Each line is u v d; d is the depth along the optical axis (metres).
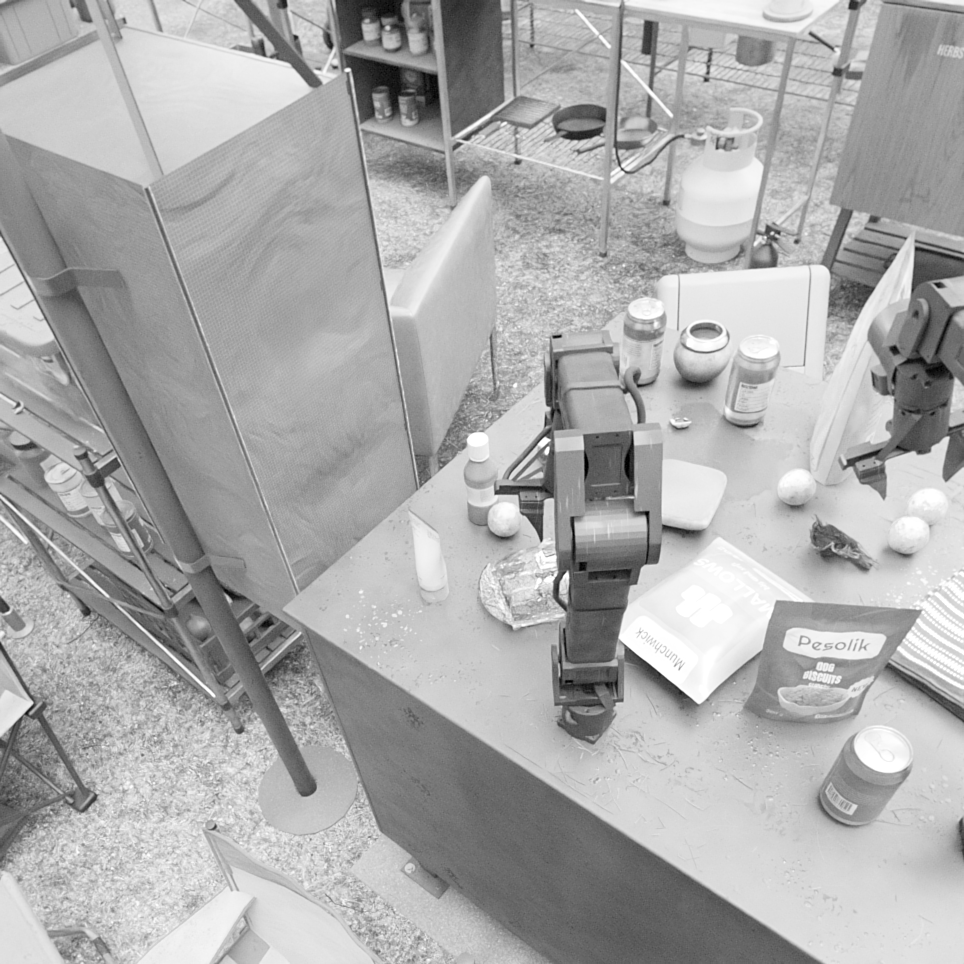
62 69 1.098
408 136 3.698
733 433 1.309
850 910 0.888
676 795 0.982
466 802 1.300
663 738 1.026
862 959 0.859
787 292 1.751
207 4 5.535
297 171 0.982
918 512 1.138
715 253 3.248
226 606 1.559
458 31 3.294
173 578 1.901
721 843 0.944
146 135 0.870
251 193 0.951
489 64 3.499
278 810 2.134
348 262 1.115
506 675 1.102
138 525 1.897
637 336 1.317
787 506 1.213
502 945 1.891
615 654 0.944
